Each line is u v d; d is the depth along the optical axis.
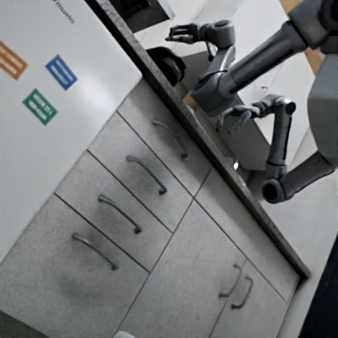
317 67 2.344
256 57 0.990
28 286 0.914
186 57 1.804
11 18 0.826
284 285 1.661
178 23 1.958
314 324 0.618
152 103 1.141
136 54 1.053
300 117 2.201
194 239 1.282
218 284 1.372
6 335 0.948
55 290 0.960
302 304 1.672
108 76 0.991
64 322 0.980
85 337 1.022
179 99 1.158
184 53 1.827
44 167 0.887
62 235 0.967
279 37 0.950
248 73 1.012
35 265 0.923
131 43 1.035
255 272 1.517
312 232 1.878
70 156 0.929
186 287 1.266
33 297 0.923
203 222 1.307
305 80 2.221
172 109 1.183
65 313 0.981
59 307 0.969
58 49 0.899
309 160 1.349
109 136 1.047
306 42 0.940
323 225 1.866
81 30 0.936
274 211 2.107
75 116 0.934
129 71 1.034
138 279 1.132
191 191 1.264
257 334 1.542
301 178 1.389
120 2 1.512
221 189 1.363
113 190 1.062
